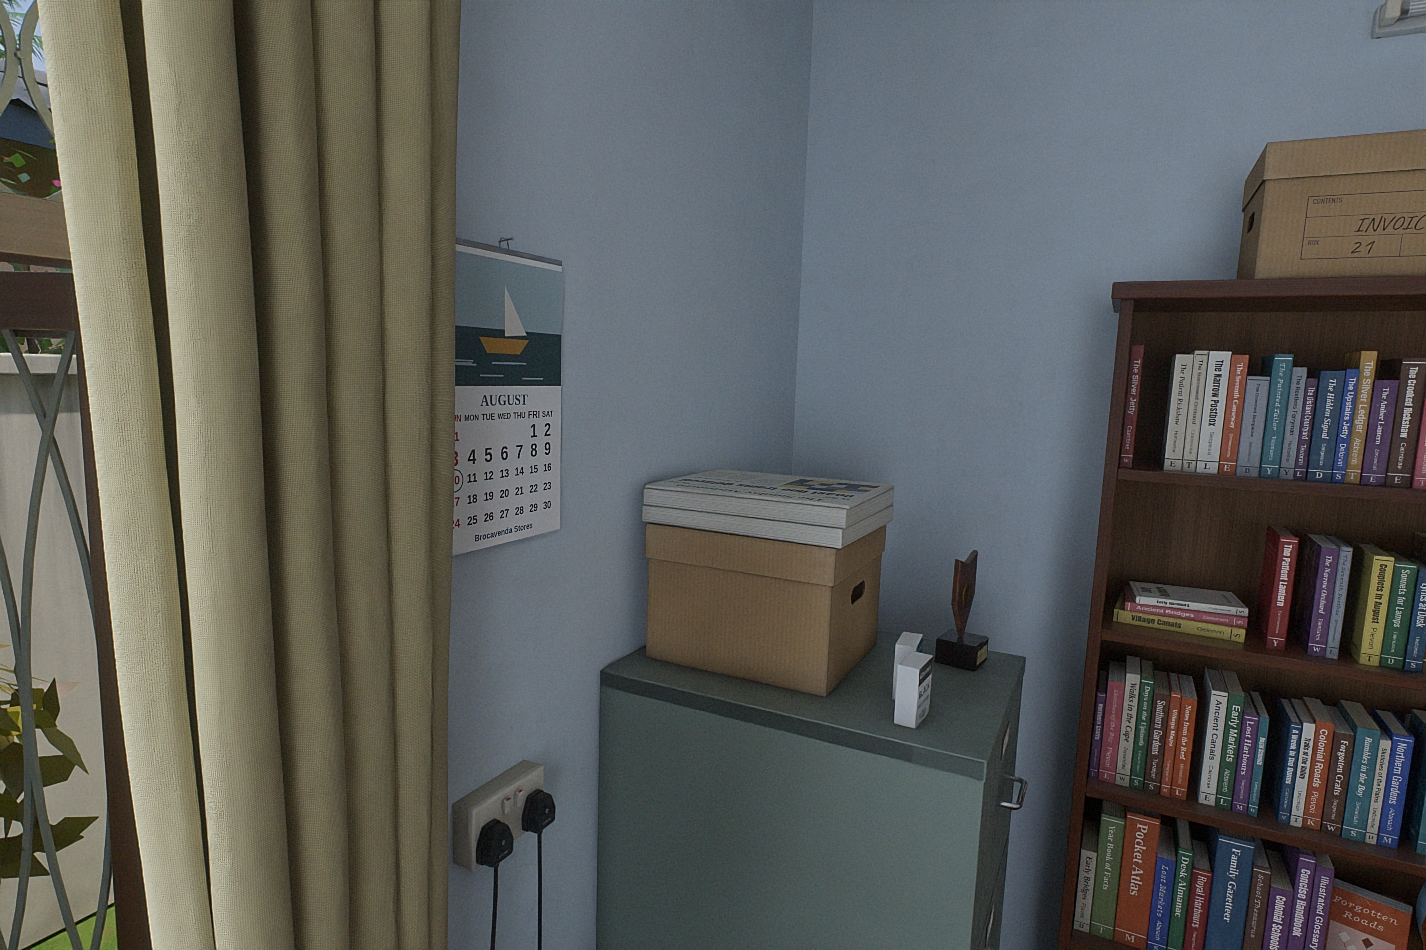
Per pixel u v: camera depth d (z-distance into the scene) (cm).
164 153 56.6
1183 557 167.1
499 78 102.6
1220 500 163.1
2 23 69.2
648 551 138.0
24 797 88.5
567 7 113.1
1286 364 135.5
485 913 114.8
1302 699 149.7
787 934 123.2
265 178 62.9
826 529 122.8
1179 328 163.3
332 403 70.3
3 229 66.9
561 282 115.7
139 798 63.4
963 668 140.2
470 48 97.9
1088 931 159.8
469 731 108.5
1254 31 154.1
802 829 120.2
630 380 136.0
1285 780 141.8
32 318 79.5
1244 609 145.9
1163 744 150.1
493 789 110.7
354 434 71.4
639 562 143.9
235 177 59.0
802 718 118.4
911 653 120.8
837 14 190.1
